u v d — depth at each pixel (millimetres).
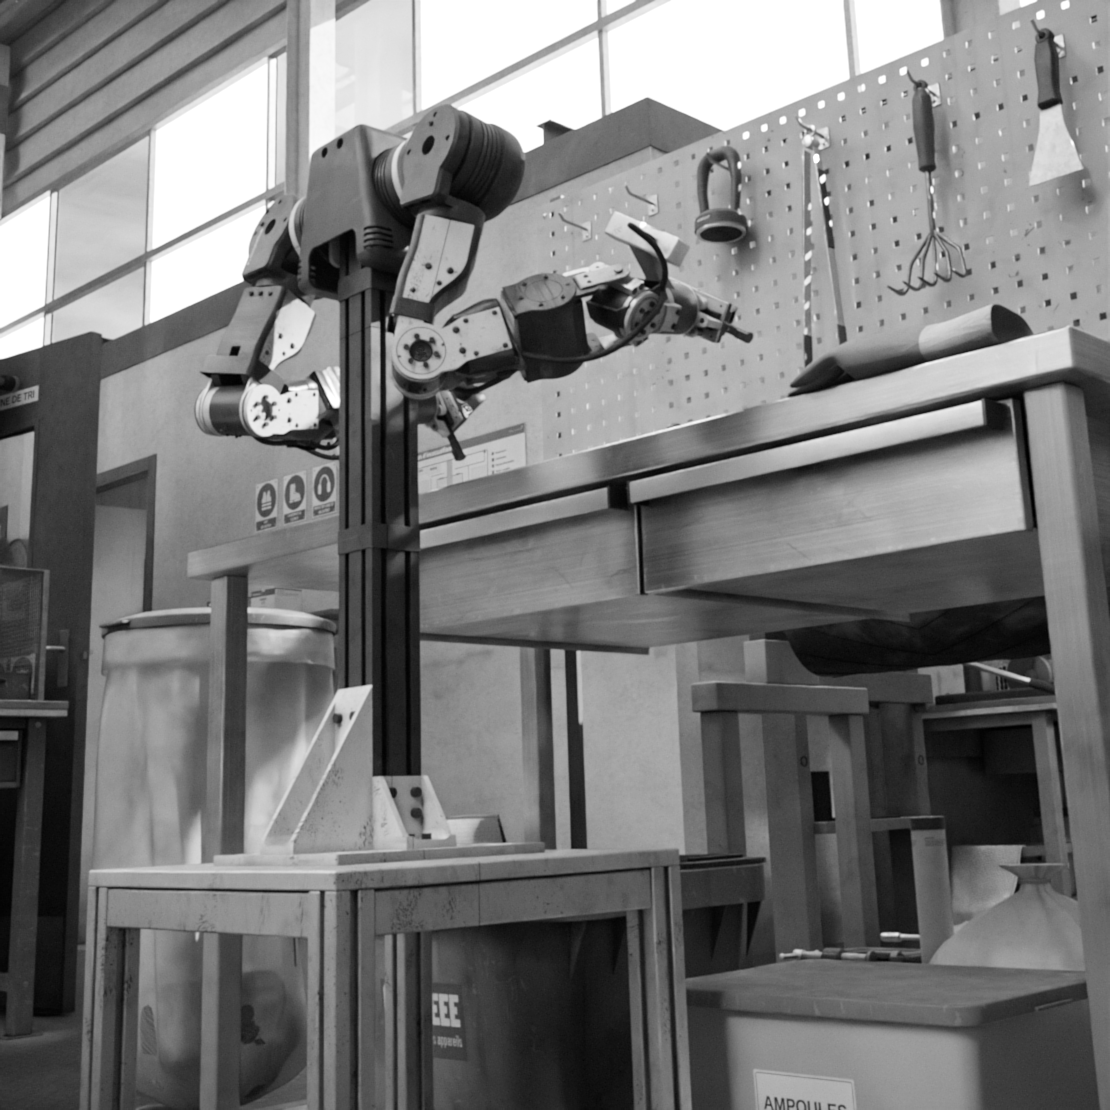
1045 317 2101
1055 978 1574
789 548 1529
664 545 1644
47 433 4895
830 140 2406
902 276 2274
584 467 1703
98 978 1521
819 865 4794
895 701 4647
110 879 1531
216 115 14260
